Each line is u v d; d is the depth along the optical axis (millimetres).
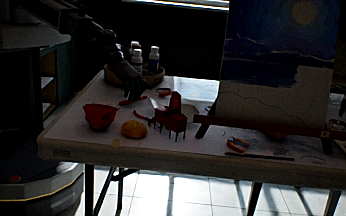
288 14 919
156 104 1130
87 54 3285
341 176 874
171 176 2108
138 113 1109
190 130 1023
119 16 3140
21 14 1395
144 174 2099
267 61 928
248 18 924
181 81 1504
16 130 1949
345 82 1438
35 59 1772
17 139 1851
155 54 1399
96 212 1139
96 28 1194
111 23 3167
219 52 3224
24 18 1405
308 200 2010
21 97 1870
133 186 1970
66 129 948
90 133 940
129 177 2053
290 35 922
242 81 934
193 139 966
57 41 1542
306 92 928
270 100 933
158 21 3142
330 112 1306
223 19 3111
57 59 2641
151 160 883
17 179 1499
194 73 3310
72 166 1656
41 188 1528
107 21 3162
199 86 1459
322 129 914
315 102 928
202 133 964
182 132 1004
